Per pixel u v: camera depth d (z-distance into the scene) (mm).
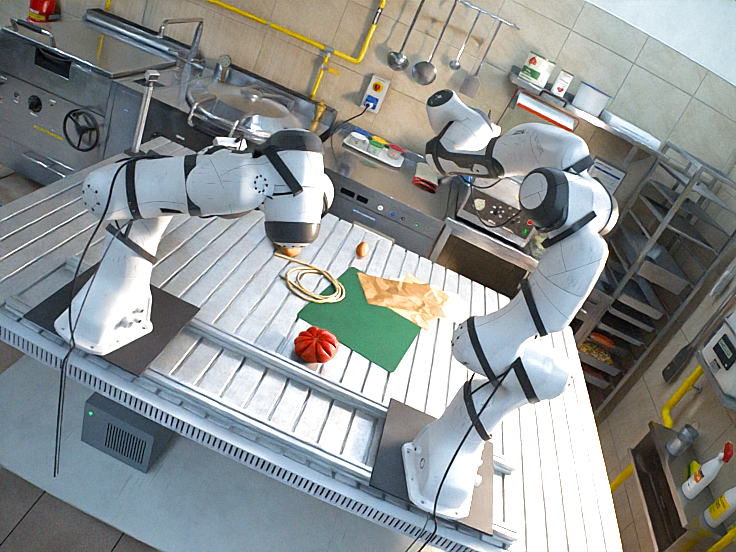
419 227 2728
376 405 1328
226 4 3119
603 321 3121
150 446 1616
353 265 1932
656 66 2881
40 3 3187
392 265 2050
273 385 1290
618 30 2841
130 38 3177
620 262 3341
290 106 3181
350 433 1259
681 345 2836
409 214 2710
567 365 1053
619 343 3521
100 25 3182
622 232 3226
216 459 1845
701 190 2727
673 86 2908
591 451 1560
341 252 1977
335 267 1870
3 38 2565
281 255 1780
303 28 3157
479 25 2976
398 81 3198
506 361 1025
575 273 939
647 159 3116
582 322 2918
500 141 1127
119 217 997
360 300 1755
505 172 1143
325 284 1755
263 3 3130
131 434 1609
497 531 1136
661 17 2769
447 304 1964
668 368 2862
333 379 1393
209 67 3360
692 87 2887
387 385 1458
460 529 1141
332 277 1780
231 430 1144
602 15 2824
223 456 1868
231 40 3261
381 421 1333
